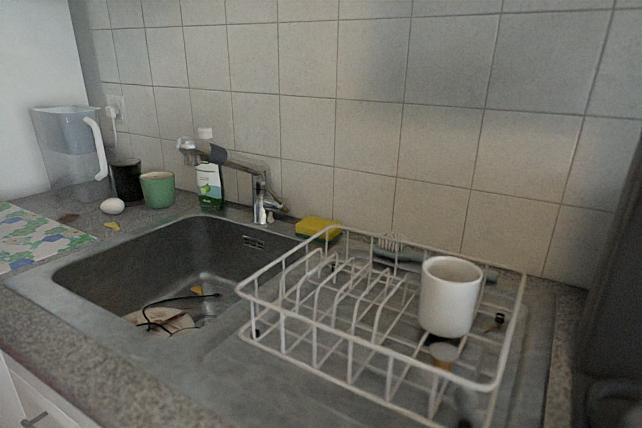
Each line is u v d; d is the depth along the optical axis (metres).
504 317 0.627
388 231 0.887
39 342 0.567
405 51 0.743
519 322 0.637
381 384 0.513
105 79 1.239
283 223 0.978
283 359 0.553
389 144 0.819
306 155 0.935
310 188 0.961
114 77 1.213
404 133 0.795
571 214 0.687
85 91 1.234
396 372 0.532
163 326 0.881
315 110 0.883
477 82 0.697
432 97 0.744
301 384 0.511
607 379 0.462
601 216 0.665
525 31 0.637
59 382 0.511
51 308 0.640
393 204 0.859
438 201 0.804
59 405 0.672
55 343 0.565
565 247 0.709
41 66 1.118
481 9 0.658
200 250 1.063
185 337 0.579
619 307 0.451
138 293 0.933
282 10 0.846
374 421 0.460
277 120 0.946
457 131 0.741
